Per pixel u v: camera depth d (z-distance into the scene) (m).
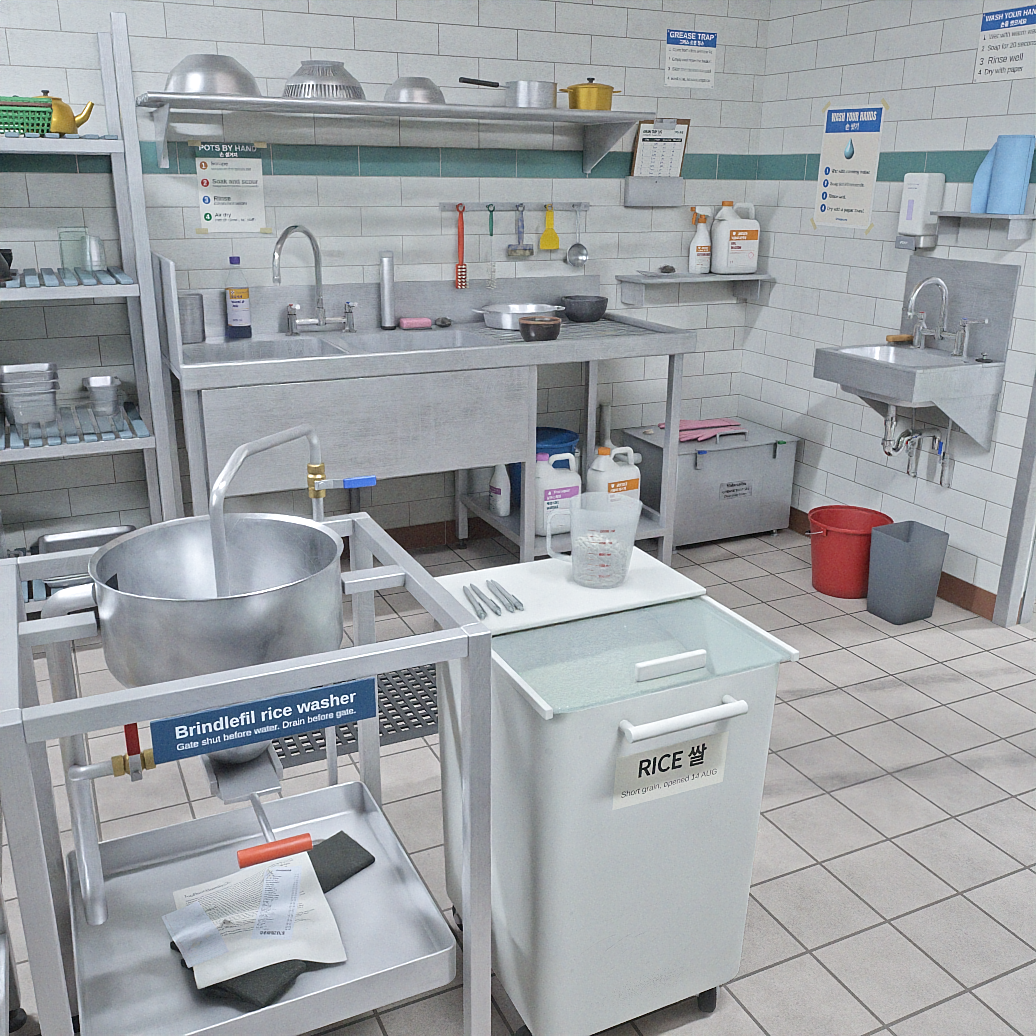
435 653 1.265
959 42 3.255
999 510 3.344
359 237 3.586
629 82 3.855
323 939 1.528
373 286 3.634
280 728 1.199
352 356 2.977
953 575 3.551
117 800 2.403
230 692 1.162
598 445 4.268
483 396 3.201
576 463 4.247
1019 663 3.134
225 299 3.429
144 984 1.464
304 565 1.529
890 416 3.399
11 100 2.656
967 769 2.567
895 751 2.644
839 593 3.598
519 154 3.751
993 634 3.333
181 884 1.670
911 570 3.322
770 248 4.197
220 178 3.331
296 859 1.691
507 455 3.299
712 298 4.301
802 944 1.975
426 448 3.168
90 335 3.303
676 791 1.554
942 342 3.451
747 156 4.173
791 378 4.182
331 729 1.812
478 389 3.186
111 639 1.298
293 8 3.282
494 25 3.574
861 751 2.643
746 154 4.168
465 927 1.439
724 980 1.749
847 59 3.689
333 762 1.833
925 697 2.922
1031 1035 1.770
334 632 1.382
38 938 1.146
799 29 3.888
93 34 3.066
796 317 4.108
